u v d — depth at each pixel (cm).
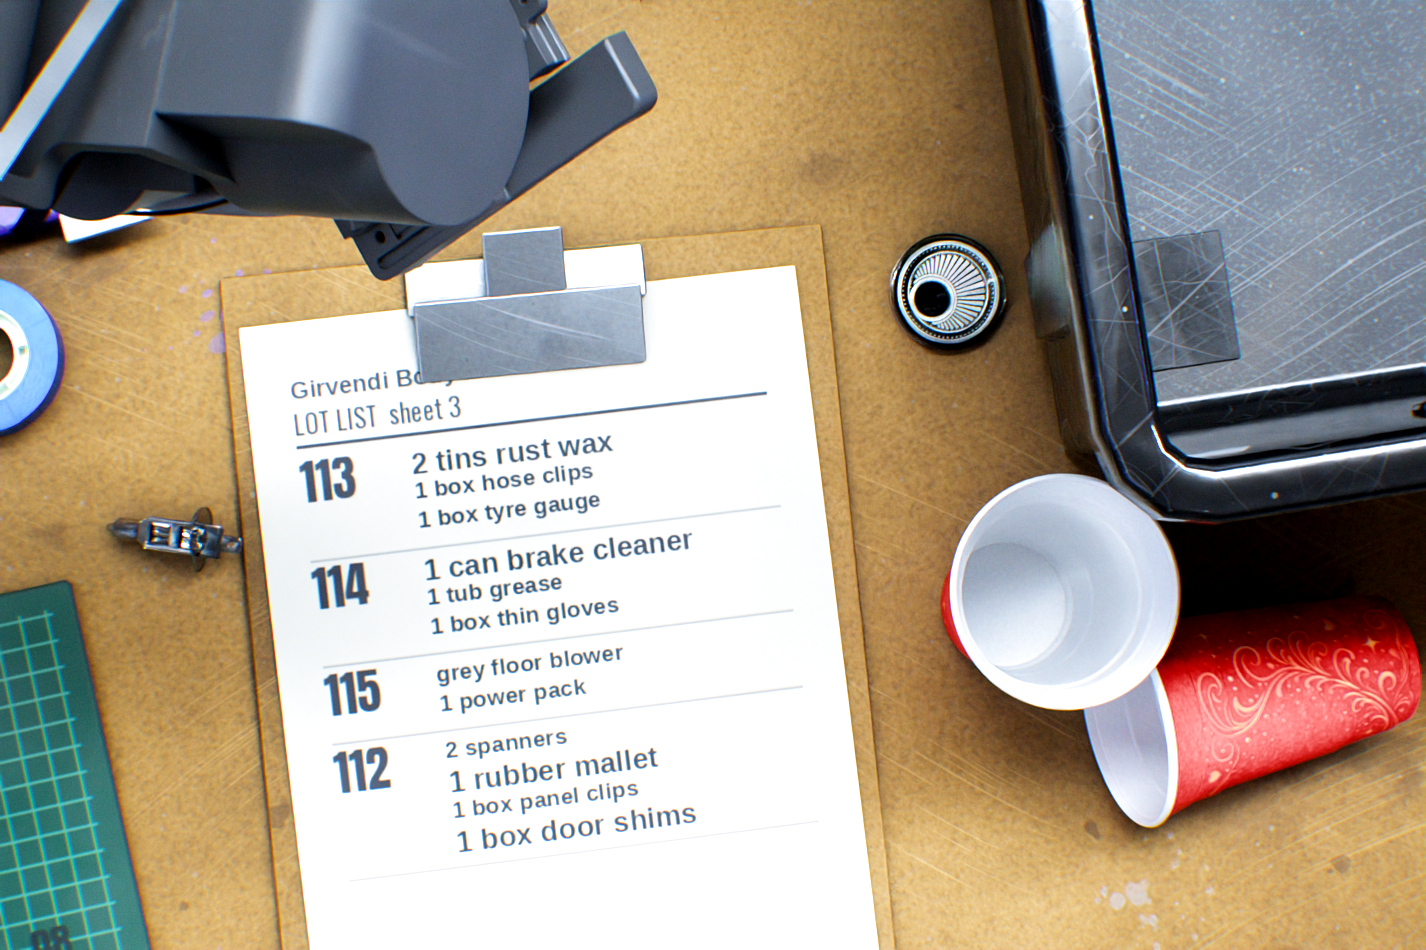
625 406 100.1
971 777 100.8
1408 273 102.7
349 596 98.8
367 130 54.7
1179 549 102.0
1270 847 101.5
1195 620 97.2
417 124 56.1
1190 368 101.8
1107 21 102.4
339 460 99.1
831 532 100.5
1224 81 102.6
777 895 99.4
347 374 99.3
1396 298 102.6
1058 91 80.1
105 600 98.6
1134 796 99.4
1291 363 102.1
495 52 58.1
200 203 64.5
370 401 99.3
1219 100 102.5
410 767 98.6
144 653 98.6
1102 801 101.1
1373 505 102.7
